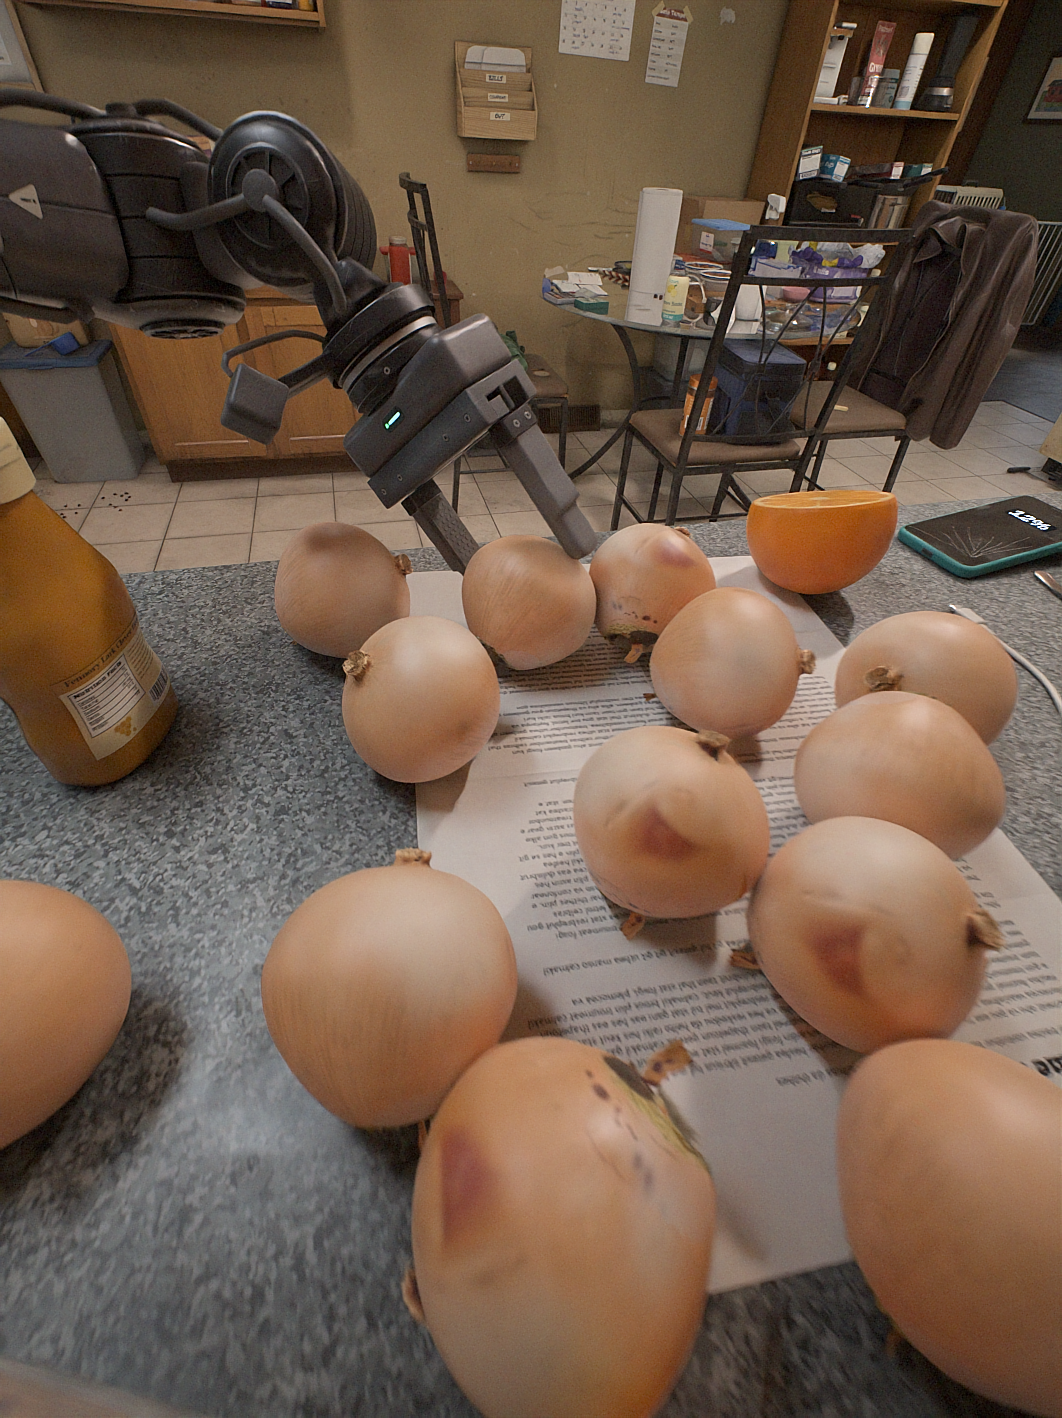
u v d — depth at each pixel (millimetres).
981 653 299
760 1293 189
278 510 2478
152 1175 203
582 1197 138
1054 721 384
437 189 2484
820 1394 174
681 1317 138
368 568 347
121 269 294
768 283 1473
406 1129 215
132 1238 191
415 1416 168
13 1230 192
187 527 2349
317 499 2562
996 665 298
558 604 343
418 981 175
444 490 2676
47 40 1991
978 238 1968
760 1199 205
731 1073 232
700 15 2333
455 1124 158
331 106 2251
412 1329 180
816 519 409
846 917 203
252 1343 176
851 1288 190
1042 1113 157
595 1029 241
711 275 2075
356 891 193
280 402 291
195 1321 179
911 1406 173
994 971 265
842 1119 188
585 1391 126
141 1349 175
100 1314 179
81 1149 207
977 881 297
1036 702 396
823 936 206
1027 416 3768
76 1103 216
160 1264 188
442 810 314
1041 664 425
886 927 198
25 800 307
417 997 174
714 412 1953
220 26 2060
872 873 206
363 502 2561
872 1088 181
